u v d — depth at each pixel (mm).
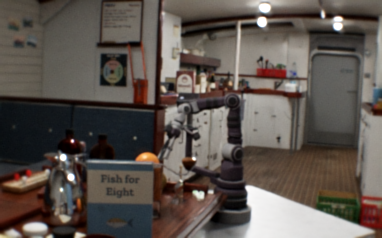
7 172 3023
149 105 3036
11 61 3639
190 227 1242
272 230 1639
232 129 1723
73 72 3984
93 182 1024
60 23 3979
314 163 6497
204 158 5364
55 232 934
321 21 6715
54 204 1218
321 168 6144
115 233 1044
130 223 1046
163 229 1260
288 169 5997
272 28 7728
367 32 7620
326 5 5238
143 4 3749
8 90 3635
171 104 4086
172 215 1391
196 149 5019
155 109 3087
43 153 3240
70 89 4007
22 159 3289
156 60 3750
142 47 3621
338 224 1724
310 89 8362
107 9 3835
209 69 8739
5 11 3496
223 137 6066
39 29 3971
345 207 3692
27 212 1264
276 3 5243
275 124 7780
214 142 5683
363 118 5187
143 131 3036
